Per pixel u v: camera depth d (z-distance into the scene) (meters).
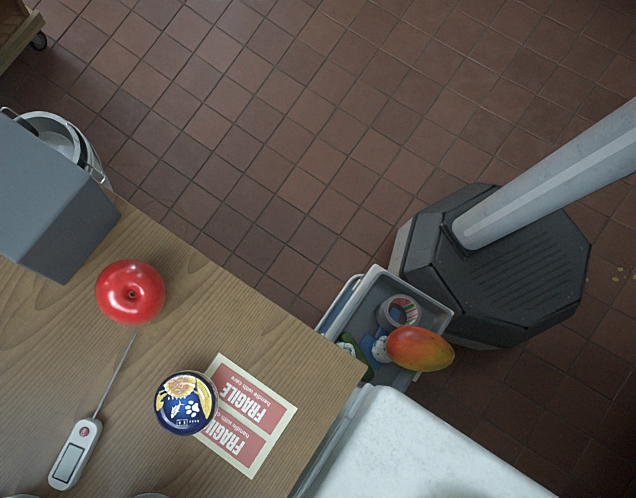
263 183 1.405
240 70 1.476
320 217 1.383
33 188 0.356
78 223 0.387
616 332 1.315
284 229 1.376
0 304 0.435
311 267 1.352
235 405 0.414
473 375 1.291
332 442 0.500
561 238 1.099
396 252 1.254
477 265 1.087
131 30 1.500
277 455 0.408
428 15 1.509
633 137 0.642
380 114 1.447
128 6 1.516
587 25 1.497
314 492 0.446
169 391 0.392
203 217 1.383
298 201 1.393
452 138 1.431
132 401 0.417
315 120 1.444
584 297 1.334
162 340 0.428
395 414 0.443
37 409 0.416
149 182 1.404
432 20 1.506
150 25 1.504
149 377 0.421
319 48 1.490
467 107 1.449
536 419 1.269
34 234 0.349
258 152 1.425
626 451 1.255
